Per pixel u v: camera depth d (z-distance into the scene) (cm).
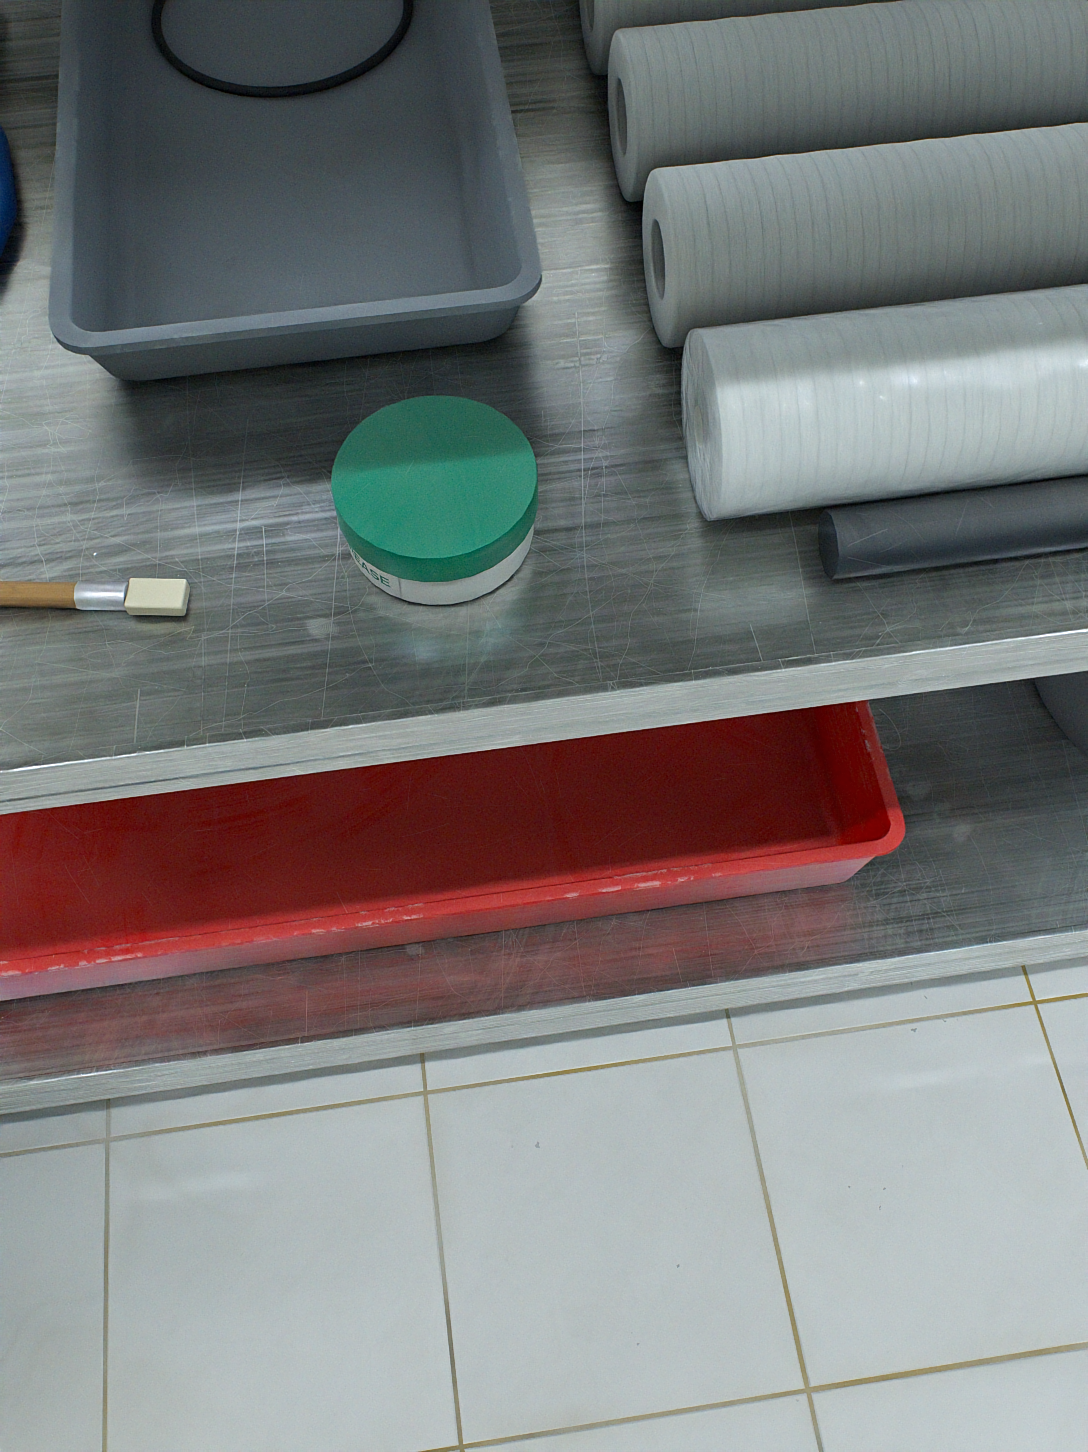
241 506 48.1
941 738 81.6
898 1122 86.5
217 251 53.6
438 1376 79.7
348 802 79.5
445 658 45.0
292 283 52.7
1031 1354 80.1
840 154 47.6
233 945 68.3
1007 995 90.4
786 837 78.2
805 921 76.2
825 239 46.7
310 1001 74.2
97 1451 78.0
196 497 48.3
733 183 46.7
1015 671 44.9
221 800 79.7
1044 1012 89.8
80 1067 72.6
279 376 51.0
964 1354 80.0
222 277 52.9
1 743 43.6
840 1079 87.8
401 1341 80.6
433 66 58.9
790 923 76.1
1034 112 51.9
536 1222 83.8
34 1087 71.0
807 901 76.7
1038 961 77.9
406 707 44.1
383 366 51.1
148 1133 86.6
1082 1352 80.0
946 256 47.4
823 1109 86.9
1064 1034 89.1
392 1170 85.3
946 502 45.0
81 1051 73.0
